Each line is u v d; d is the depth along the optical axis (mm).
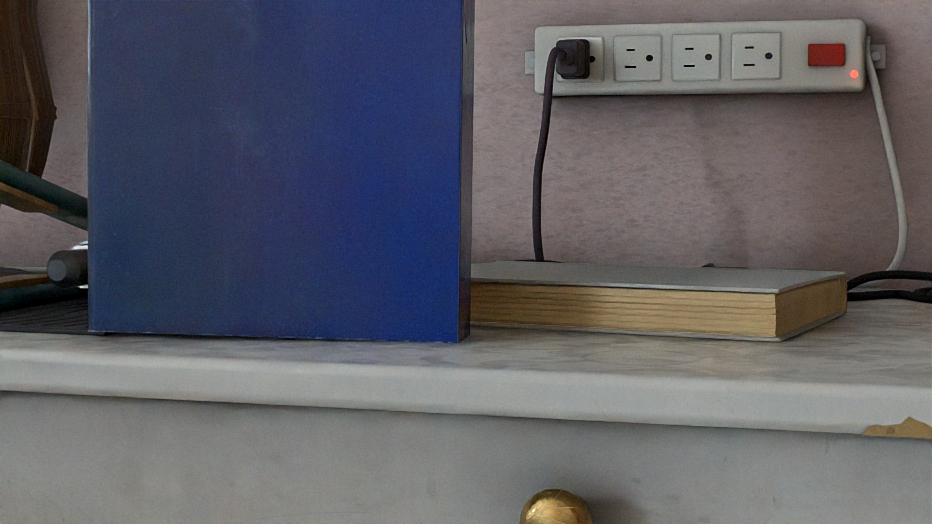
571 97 1200
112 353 765
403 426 754
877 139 1135
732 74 1131
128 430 799
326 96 803
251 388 739
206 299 820
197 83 813
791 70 1120
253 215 813
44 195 977
